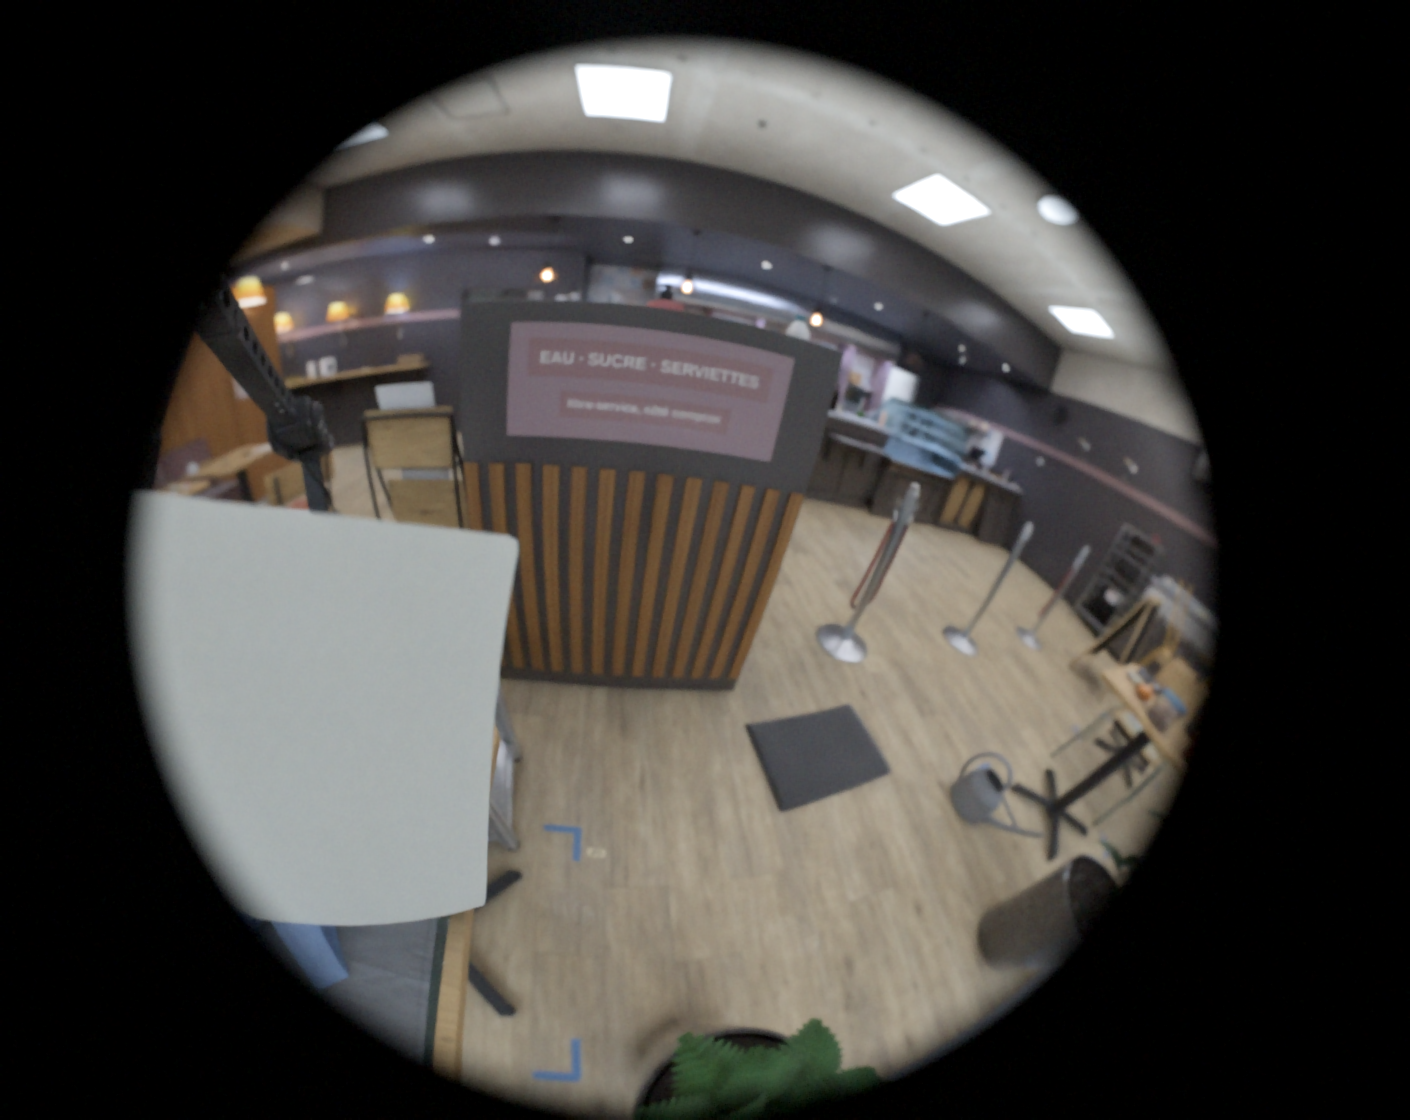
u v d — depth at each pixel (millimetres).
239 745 79
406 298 3078
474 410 822
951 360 4632
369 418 853
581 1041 441
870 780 1204
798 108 1074
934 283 2604
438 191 1836
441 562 133
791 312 4264
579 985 568
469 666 157
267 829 94
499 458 909
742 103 1133
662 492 1008
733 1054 229
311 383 3092
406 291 3023
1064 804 914
